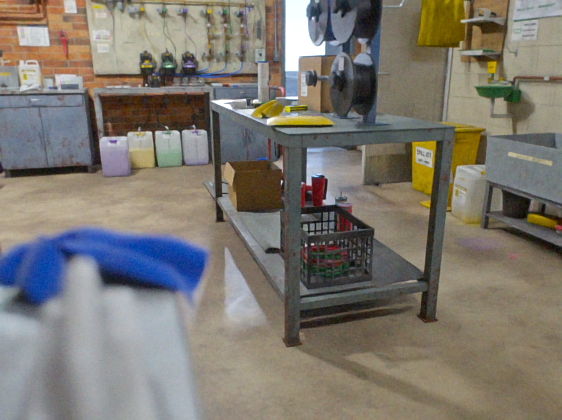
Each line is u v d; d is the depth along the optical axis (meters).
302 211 2.331
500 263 2.758
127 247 0.551
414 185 4.388
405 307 2.258
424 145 4.145
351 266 2.224
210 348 1.932
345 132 1.756
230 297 2.357
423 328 2.077
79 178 4.849
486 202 3.287
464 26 4.080
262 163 3.399
